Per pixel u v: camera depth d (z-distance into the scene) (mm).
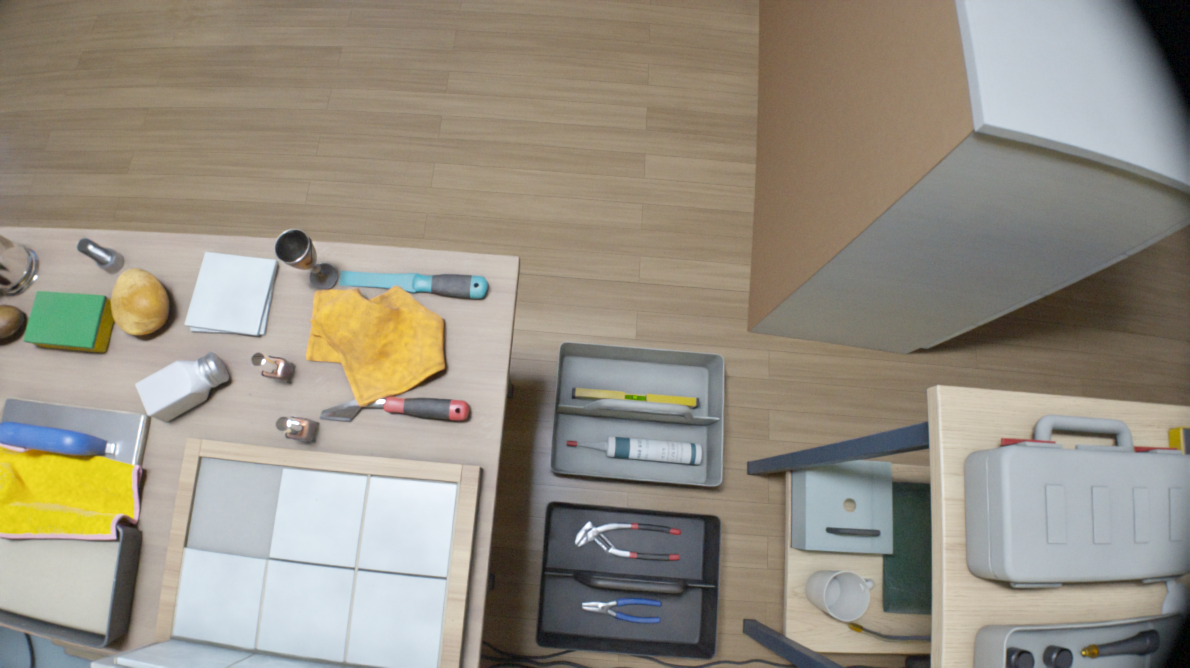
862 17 983
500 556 1360
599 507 1334
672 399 1396
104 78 1680
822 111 1145
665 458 1369
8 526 621
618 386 1450
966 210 814
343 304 682
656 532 1370
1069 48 660
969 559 604
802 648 1035
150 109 1648
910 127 798
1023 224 817
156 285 706
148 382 670
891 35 871
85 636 618
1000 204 782
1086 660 580
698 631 1318
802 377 1458
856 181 962
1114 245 812
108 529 628
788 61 1393
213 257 746
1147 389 1449
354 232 1549
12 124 1649
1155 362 1467
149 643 648
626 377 1455
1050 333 1486
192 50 1697
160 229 1555
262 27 1713
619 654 1310
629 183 1582
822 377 1458
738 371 1462
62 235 770
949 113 702
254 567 646
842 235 997
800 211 1214
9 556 640
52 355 730
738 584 1345
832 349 1475
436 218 1558
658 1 1729
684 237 1546
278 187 1582
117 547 645
